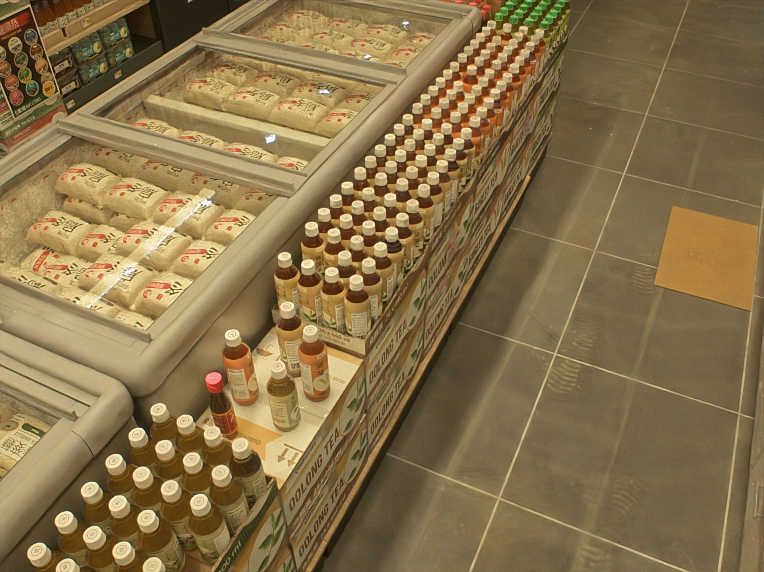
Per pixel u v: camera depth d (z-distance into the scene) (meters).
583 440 2.140
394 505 1.983
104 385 1.261
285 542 1.521
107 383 1.264
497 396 2.267
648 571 1.834
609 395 2.266
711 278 2.673
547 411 2.221
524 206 3.020
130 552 1.097
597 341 2.441
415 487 2.025
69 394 1.269
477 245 2.439
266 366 1.626
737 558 1.856
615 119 3.566
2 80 2.771
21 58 2.821
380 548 1.889
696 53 4.147
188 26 4.182
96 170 1.941
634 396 2.263
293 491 1.469
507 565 1.851
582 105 3.673
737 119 3.570
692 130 3.487
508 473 2.059
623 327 2.489
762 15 4.590
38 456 1.175
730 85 3.847
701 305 2.569
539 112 2.813
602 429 2.169
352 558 1.868
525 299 2.597
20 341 1.344
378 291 1.608
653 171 3.217
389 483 2.035
